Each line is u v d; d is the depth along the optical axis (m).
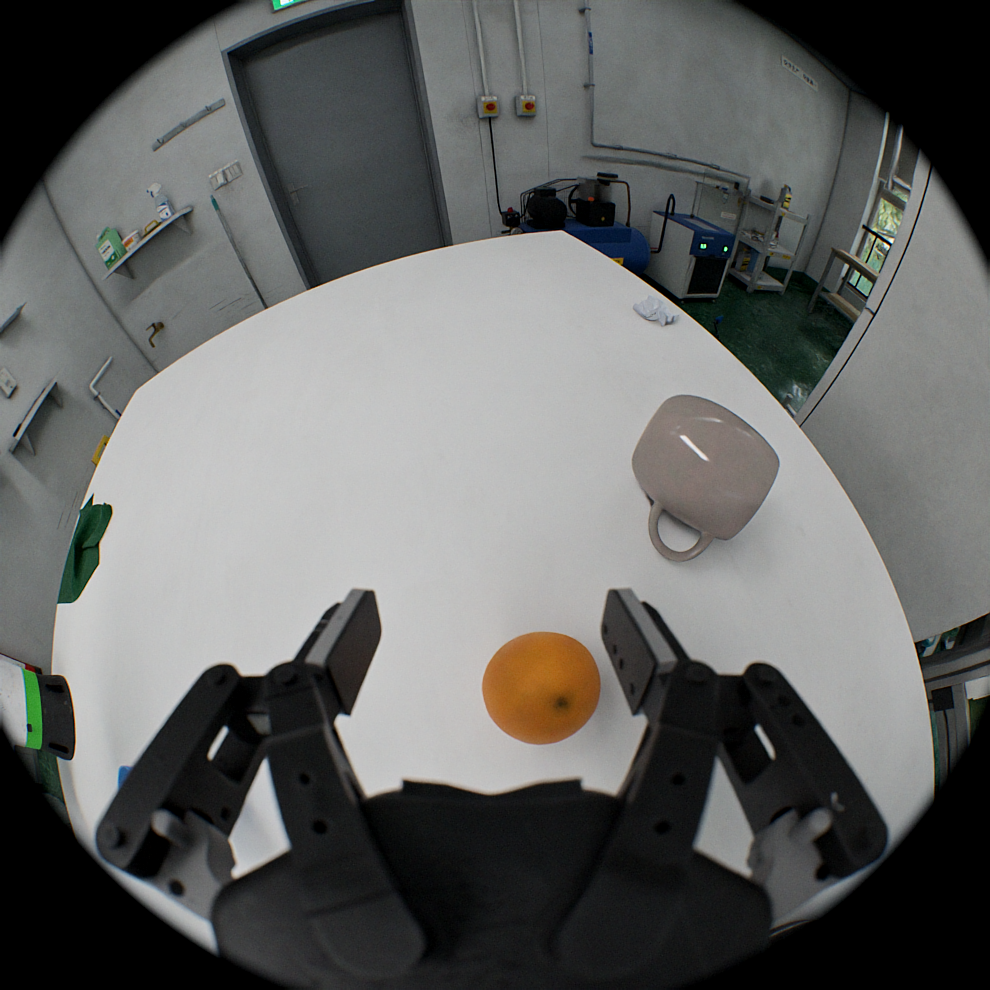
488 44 0.647
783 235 1.784
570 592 0.232
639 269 1.672
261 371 0.450
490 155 1.252
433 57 0.681
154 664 0.205
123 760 0.129
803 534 0.224
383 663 0.214
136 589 0.255
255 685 0.057
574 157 1.311
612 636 0.093
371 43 0.574
